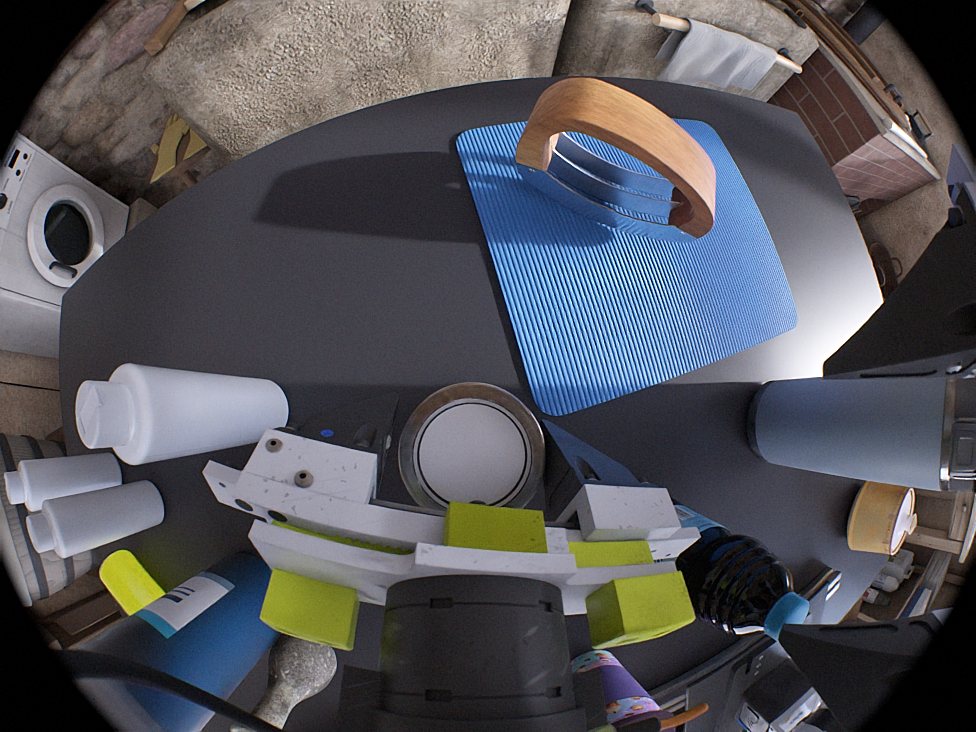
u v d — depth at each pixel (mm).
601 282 261
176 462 230
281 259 254
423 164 268
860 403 132
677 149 175
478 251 262
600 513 113
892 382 109
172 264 249
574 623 234
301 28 266
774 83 464
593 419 253
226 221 256
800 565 246
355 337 251
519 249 261
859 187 614
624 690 164
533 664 60
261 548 76
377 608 229
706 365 262
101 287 240
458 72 453
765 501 252
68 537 89
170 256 249
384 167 267
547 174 227
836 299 282
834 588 214
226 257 252
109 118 415
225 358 243
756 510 251
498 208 264
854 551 250
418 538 89
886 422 106
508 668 57
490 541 84
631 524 111
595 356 255
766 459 235
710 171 191
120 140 528
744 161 293
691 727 185
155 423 103
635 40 405
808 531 251
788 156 303
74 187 384
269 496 83
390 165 267
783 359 268
